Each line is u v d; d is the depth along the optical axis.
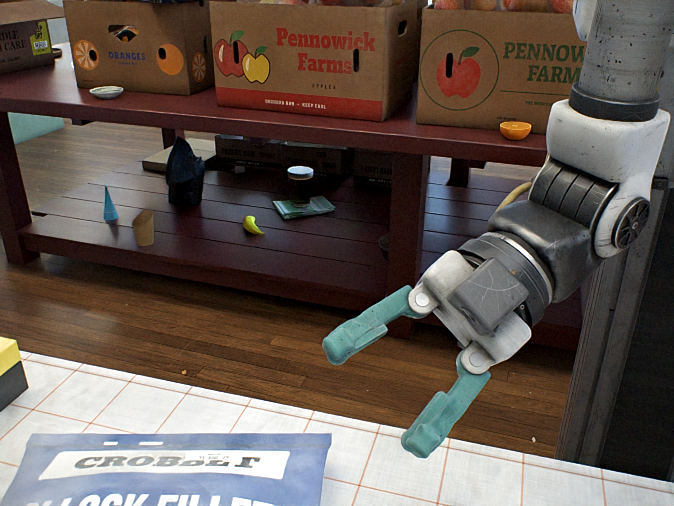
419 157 1.799
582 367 0.980
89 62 1.919
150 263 2.348
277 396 1.818
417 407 1.777
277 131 1.606
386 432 0.523
